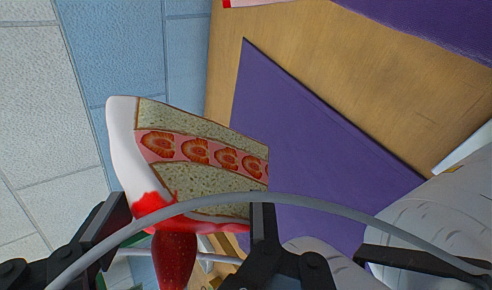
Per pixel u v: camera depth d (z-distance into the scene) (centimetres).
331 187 55.4
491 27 28.0
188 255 14.9
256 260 11.9
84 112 70.9
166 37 69.9
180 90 82.6
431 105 37.3
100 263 14.0
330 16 45.0
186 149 15.8
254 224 13.7
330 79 48.4
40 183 77.7
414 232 19.8
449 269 16.1
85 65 64.0
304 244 18.7
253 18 59.6
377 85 42.1
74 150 76.5
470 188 22.7
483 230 19.3
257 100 66.4
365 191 49.1
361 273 17.0
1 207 76.4
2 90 59.1
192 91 85.3
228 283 10.6
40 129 68.0
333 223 58.2
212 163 16.6
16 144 67.5
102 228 13.9
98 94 69.8
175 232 15.0
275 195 11.9
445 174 26.1
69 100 67.1
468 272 15.2
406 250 18.5
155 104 15.9
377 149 44.6
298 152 60.1
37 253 94.6
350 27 42.8
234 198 11.5
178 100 84.6
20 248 89.3
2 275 11.8
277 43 56.0
